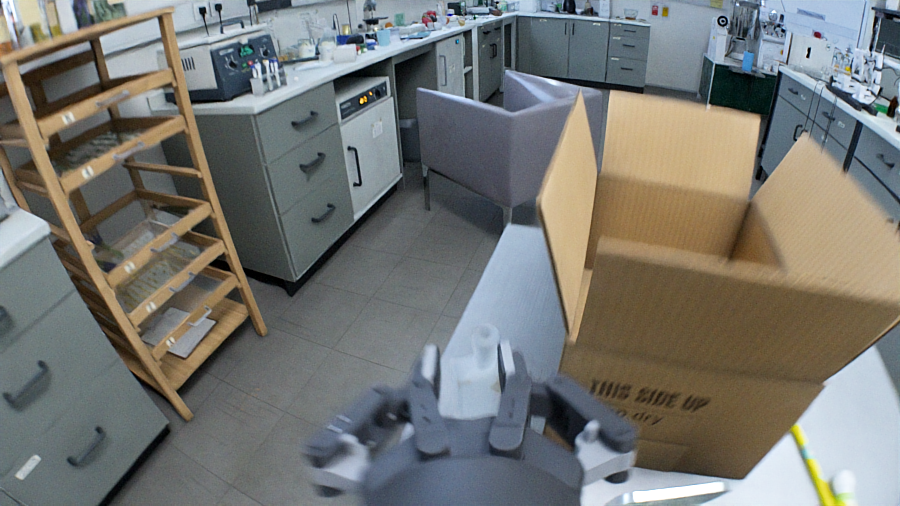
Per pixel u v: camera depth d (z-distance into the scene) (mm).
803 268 293
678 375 259
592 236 547
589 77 4838
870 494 239
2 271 636
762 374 230
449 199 2577
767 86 3736
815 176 321
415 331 1667
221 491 1066
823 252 274
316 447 149
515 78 2337
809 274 282
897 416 296
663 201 483
